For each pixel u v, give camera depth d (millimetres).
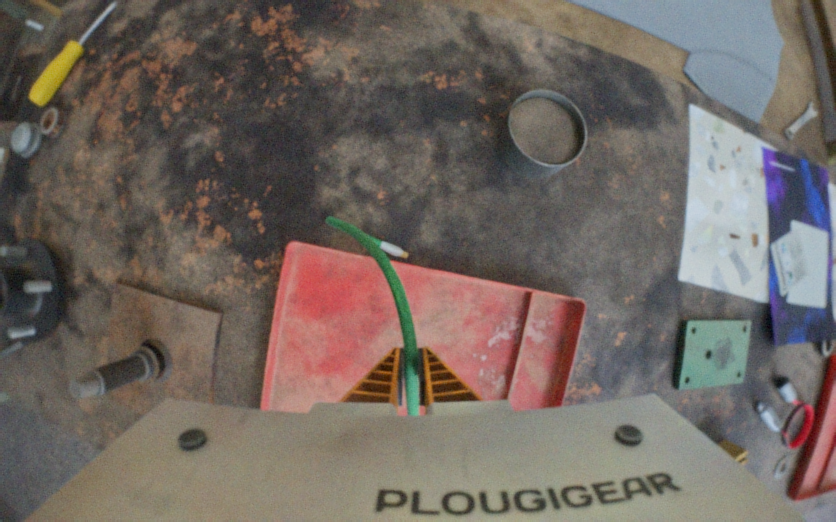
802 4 1315
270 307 319
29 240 279
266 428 64
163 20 320
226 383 316
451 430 67
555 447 59
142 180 316
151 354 284
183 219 317
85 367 308
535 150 297
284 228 321
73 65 314
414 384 145
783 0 416
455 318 324
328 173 324
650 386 332
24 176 308
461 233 327
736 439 336
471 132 330
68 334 308
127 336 300
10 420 1077
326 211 323
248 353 317
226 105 321
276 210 321
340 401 97
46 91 288
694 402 334
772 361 340
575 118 299
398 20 330
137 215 315
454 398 104
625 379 331
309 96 325
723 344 327
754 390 338
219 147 320
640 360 332
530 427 66
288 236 321
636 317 333
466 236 328
